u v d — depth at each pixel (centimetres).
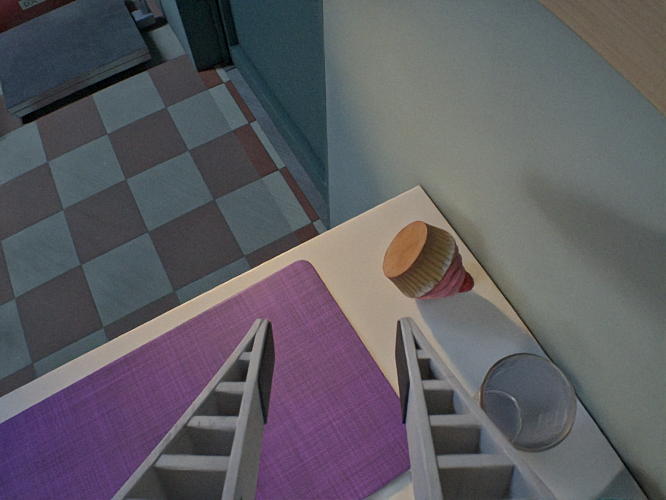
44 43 161.1
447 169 44.2
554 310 38.7
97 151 148.8
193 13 143.3
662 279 26.8
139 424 40.2
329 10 50.3
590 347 36.3
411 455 14.0
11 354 120.8
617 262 29.7
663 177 23.7
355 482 38.0
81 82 155.6
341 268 46.4
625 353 32.7
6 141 152.2
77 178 144.5
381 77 47.3
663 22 18.6
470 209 43.8
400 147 50.9
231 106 155.1
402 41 40.7
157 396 41.3
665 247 25.6
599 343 35.0
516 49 29.2
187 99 157.0
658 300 27.8
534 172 33.3
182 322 44.4
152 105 156.4
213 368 42.3
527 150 32.9
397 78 44.5
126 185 142.8
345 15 47.6
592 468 38.0
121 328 123.6
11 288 129.0
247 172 143.7
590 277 32.8
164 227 136.3
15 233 136.9
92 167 146.2
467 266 46.2
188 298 126.9
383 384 41.4
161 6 170.5
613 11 20.6
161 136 150.6
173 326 44.3
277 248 132.7
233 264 130.9
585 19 22.2
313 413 40.5
